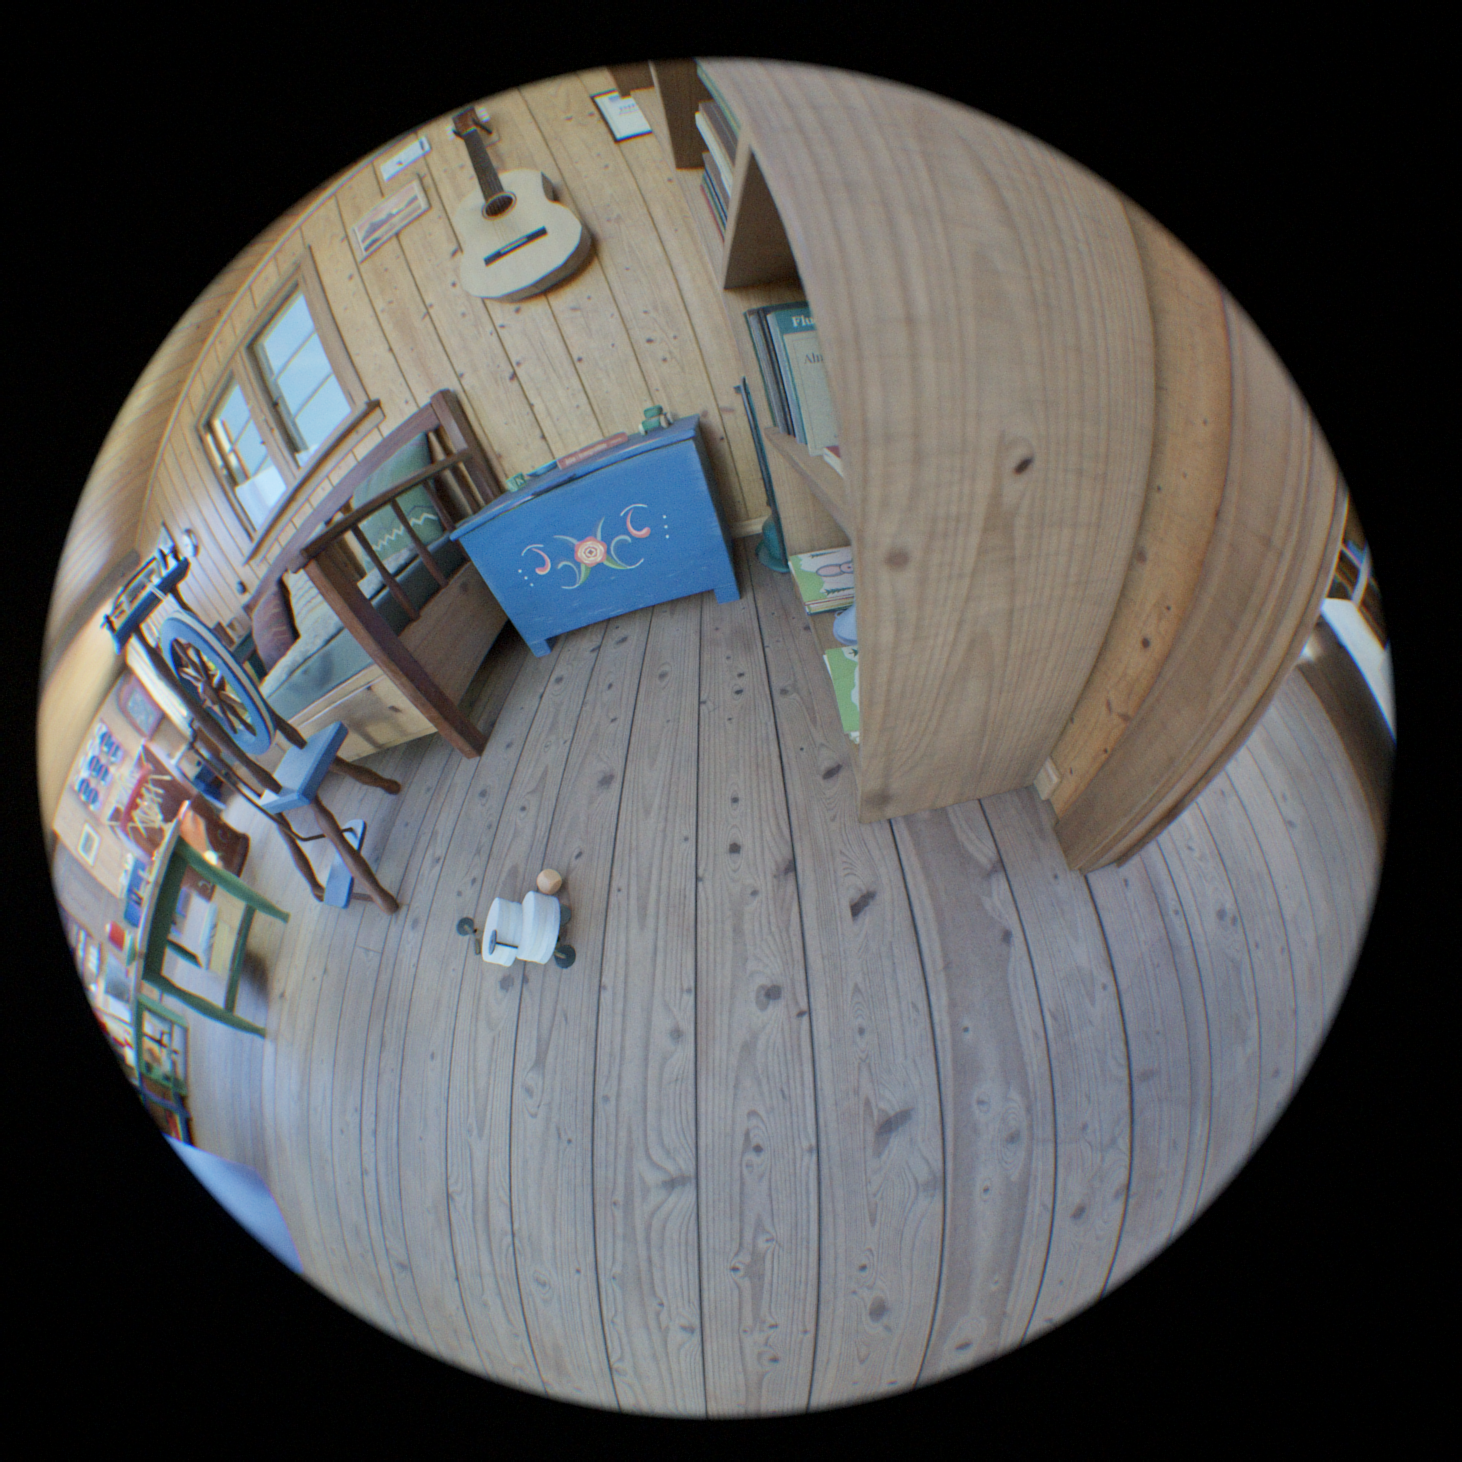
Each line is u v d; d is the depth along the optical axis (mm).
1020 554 229
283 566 995
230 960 461
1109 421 131
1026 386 136
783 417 496
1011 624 279
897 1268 137
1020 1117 228
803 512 755
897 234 80
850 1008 387
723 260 289
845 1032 371
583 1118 355
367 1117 336
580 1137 336
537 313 644
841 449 201
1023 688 335
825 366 163
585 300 639
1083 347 98
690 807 633
